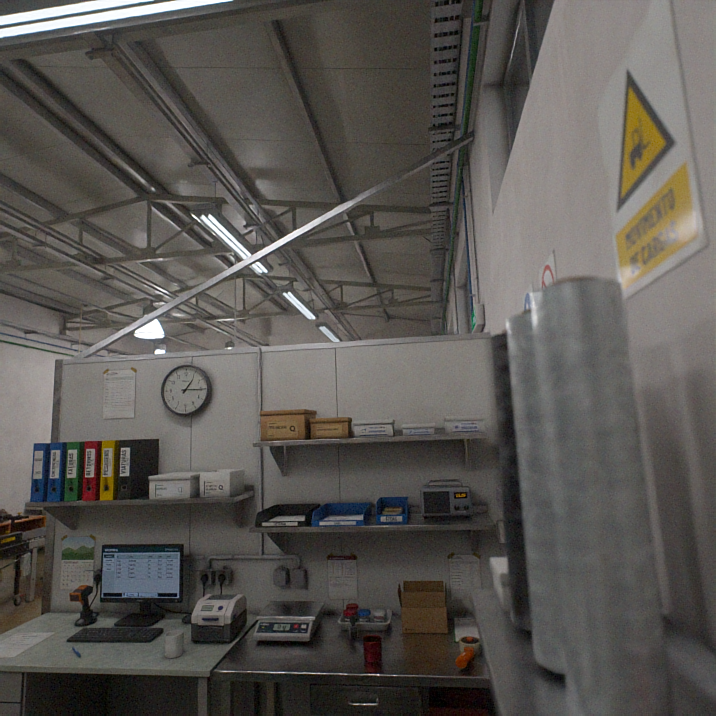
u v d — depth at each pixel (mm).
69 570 2998
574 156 1163
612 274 974
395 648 2281
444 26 2617
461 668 2065
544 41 1359
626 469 564
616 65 896
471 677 1991
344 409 2913
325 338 12894
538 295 635
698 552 714
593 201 1055
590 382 580
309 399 2951
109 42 2904
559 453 596
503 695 652
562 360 599
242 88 4342
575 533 573
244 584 2847
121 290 9764
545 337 621
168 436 3039
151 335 7514
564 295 604
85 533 3023
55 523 3059
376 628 2491
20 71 4271
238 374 3035
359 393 2915
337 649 2295
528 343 752
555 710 613
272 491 2902
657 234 775
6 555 5830
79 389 3167
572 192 1194
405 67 3861
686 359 716
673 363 754
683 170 689
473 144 3121
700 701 620
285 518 2725
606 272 1005
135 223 7407
